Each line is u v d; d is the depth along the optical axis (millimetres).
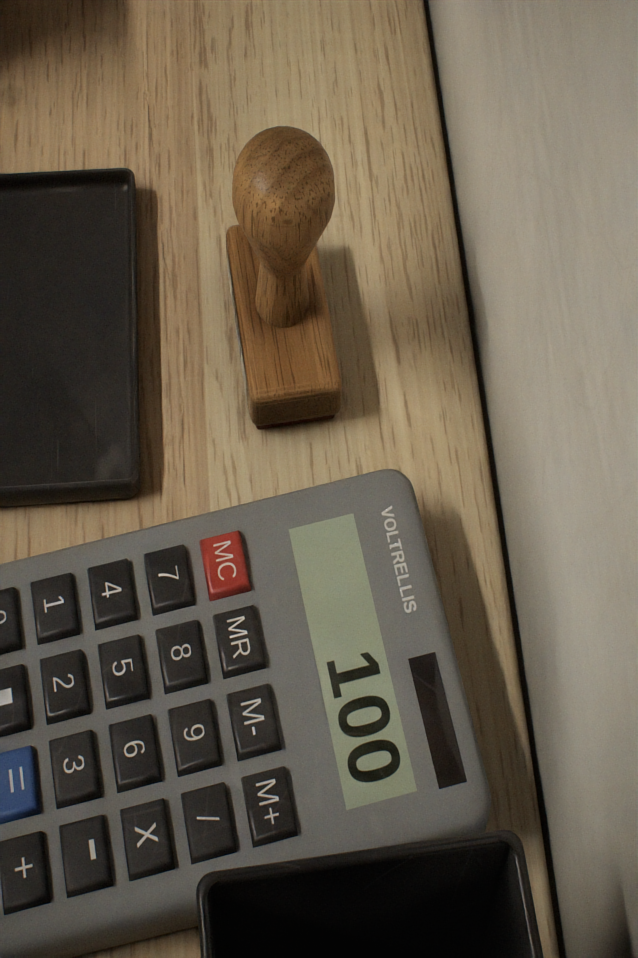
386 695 437
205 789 422
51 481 485
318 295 505
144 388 506
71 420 496
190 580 455
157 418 501
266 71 576
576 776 405
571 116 379
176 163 553
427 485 493
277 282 486
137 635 445
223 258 533
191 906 412
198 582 455
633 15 322
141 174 550
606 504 362
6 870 413
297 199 453
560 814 427
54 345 510
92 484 478
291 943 361
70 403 499
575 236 381
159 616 450
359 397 508
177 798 424
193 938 422
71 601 450
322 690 438
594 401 369
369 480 470
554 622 424
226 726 434
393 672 440
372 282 531
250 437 499
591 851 392
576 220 379
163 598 450
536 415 436
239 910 341
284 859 415
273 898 339
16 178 536
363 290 529
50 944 407
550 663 431
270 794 421
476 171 514
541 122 413
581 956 408
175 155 555
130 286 520
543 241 417
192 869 415
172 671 439
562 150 390
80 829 418
